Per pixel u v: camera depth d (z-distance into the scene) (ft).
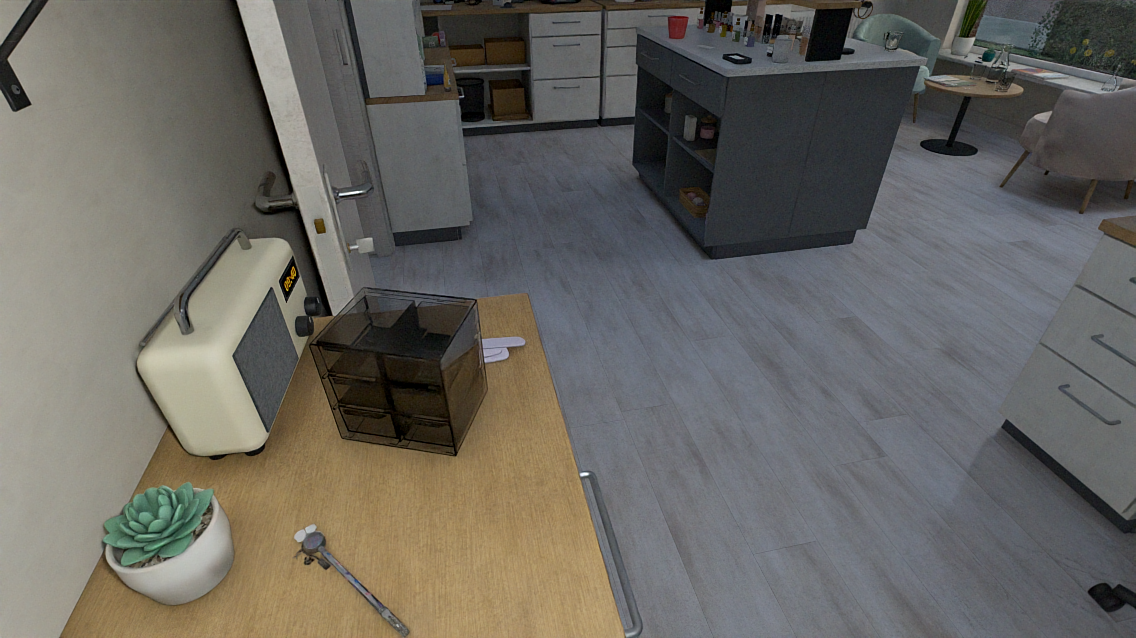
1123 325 4.656
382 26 7.847
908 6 17.036
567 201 11.272
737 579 4.734
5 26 1.626
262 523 1.813
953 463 5.735
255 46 2.258
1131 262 4.542
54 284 1.687
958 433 6.072
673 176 10.391
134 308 2.071
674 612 4.511
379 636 1.521
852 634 4.361
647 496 5.430
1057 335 5.195
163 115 2.464
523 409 2.232
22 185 1.613
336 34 7.512
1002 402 6.459
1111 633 4.354
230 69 3.313
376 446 2.078
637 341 7.457
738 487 5.509
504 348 2.530
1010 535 5.056
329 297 2.948
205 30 3.028
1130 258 4.546
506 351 2.512
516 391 2.319
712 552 4.940
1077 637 4.331
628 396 6.586
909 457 5.803
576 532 1.778
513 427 2.152
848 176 8.897
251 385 1.905
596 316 7.941
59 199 1.755
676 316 7.927
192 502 1.564
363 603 1.595
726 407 6.424
